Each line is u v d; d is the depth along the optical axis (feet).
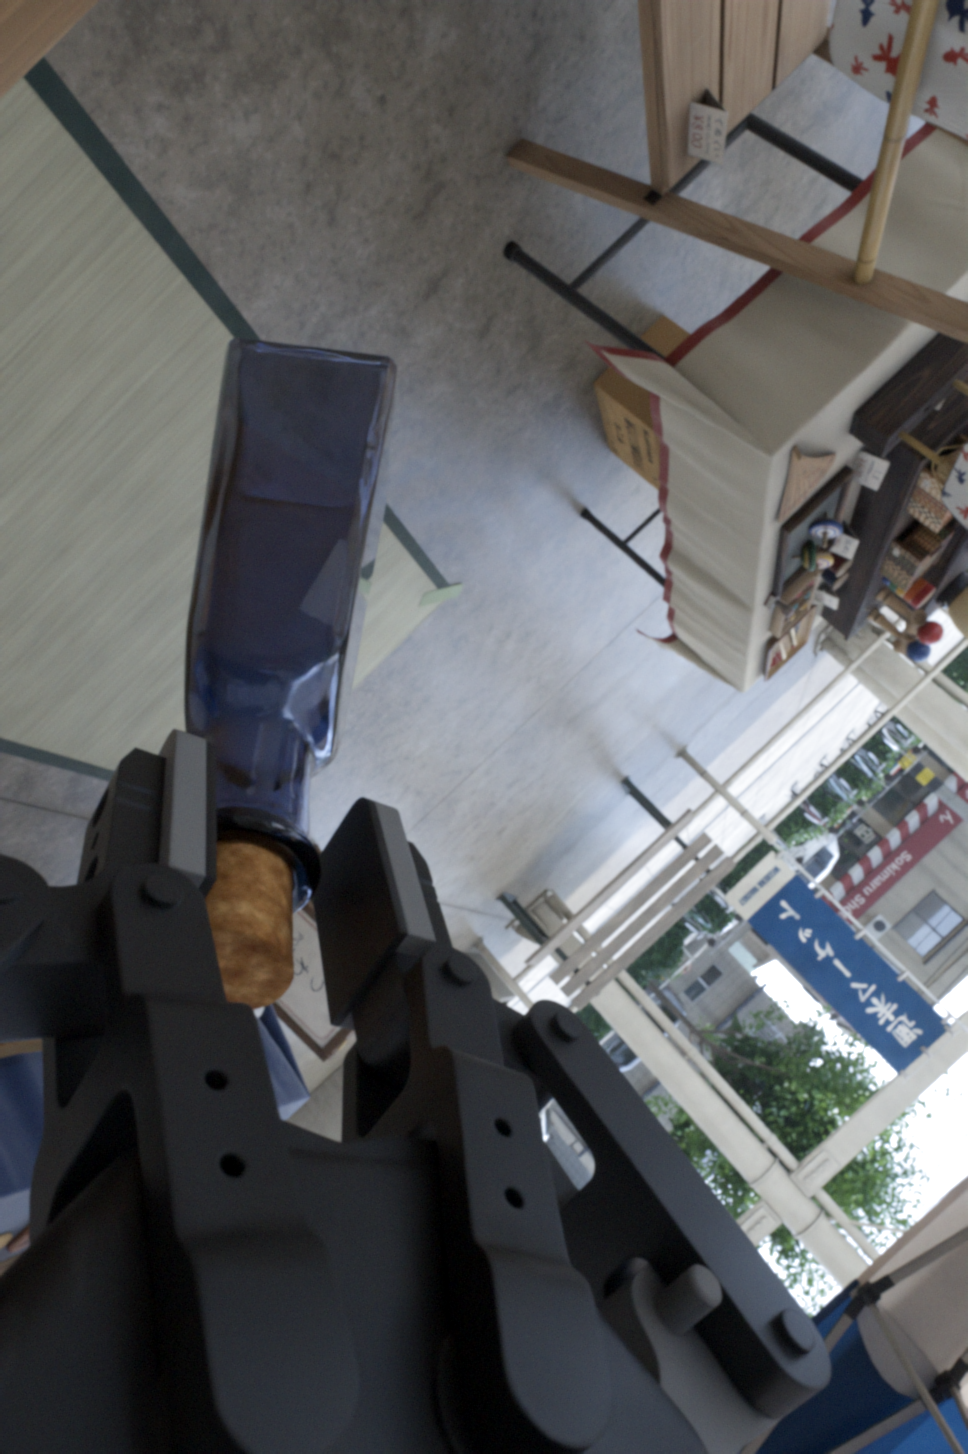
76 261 3.731
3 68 1.136
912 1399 6.848
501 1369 0.247
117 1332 0.225
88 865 0.410
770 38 4.119
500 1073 0.360
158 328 4.197
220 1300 0.218
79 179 3.514
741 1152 19.073
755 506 4.830
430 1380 0.261
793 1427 7.000
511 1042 0.435
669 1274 0.371
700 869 18.777
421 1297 0.281
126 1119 0.301
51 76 3.213
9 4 1.096
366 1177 0.306
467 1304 0.273
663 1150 0.406
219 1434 0.198
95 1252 0.238
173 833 0.397
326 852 0.545
